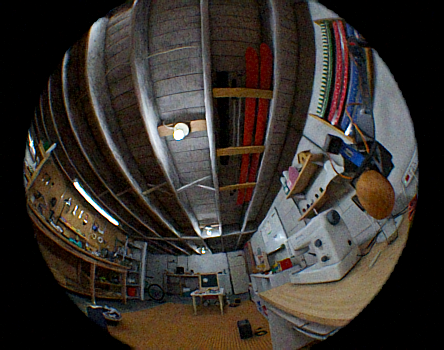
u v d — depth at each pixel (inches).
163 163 35.99
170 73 24.61
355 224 14.44
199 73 26.69
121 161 33.65
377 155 2.84
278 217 56.39
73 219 30.35
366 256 4.72
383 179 2.13
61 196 23.71
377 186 2.42
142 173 48.25
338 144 7.02
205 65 18.95
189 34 16.47
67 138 20.48
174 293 105.82
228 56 23.25
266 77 22.23
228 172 54.71
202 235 89.94
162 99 29.70
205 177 51.82
